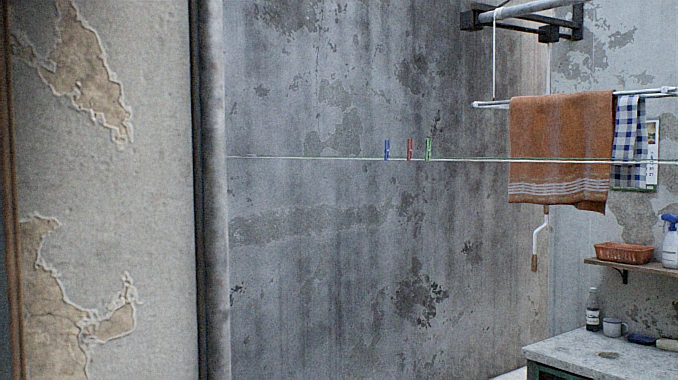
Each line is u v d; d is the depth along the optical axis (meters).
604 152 2.241
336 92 3.846
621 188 3.183
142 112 0.542
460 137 4.559
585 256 3.371
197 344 0.585
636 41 3.090
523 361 5.173
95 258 0.524
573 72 3.369
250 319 3.556
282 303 3.683
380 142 4.087
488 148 4.758
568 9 3.372
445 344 4.575
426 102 4.327
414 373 4.393
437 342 4.521
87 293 0.521
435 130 4.396
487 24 2.945
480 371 4.837
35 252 0.495
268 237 3.601
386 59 4.082
